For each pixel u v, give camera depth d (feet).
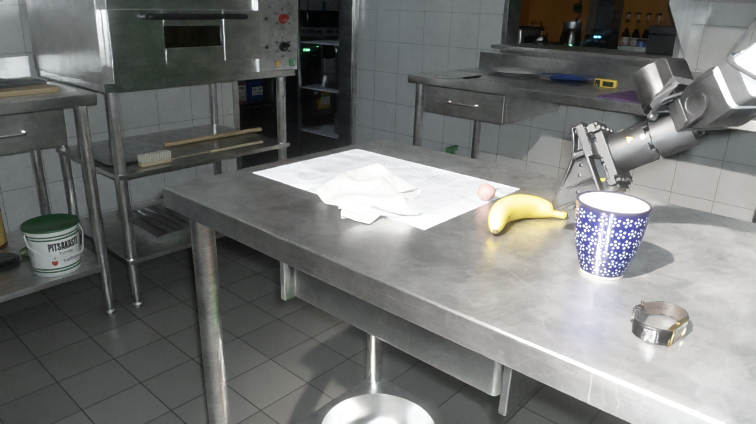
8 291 6.578
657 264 2.476
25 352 6.688
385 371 6.604
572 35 16.644
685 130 2.308
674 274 2.383
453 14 11.096
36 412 5.710
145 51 6.720
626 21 16.163
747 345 1.869
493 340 1.958
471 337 2.021
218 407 3.825
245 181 3.458
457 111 8.907
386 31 12.300
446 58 11.452
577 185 2.614
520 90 8.078
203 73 7.537
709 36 8.272
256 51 7.901
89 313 7.596
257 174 3.607
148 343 6.980
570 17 17.538
